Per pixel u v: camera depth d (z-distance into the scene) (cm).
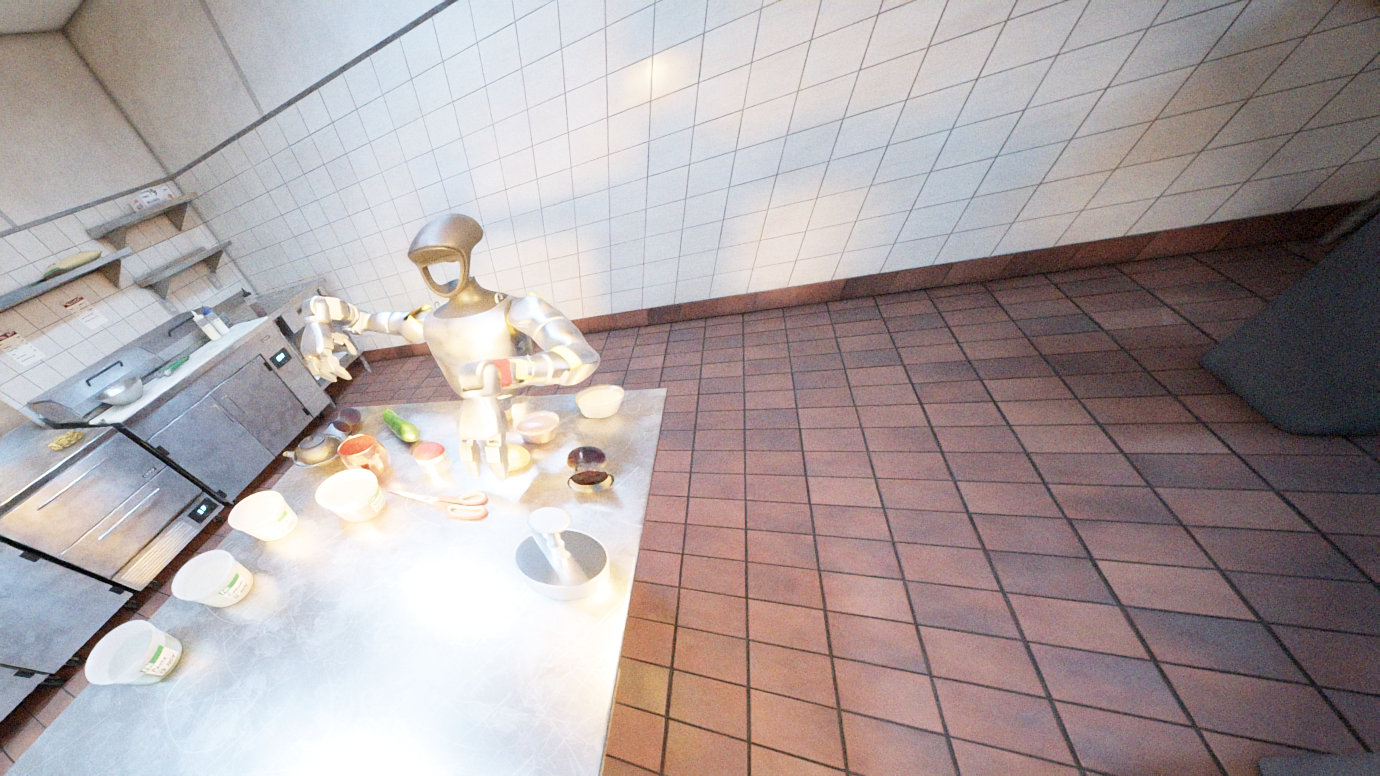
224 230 293.6
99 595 191.3
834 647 104.6
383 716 49.6
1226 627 85.1
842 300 204.4
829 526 126.8
